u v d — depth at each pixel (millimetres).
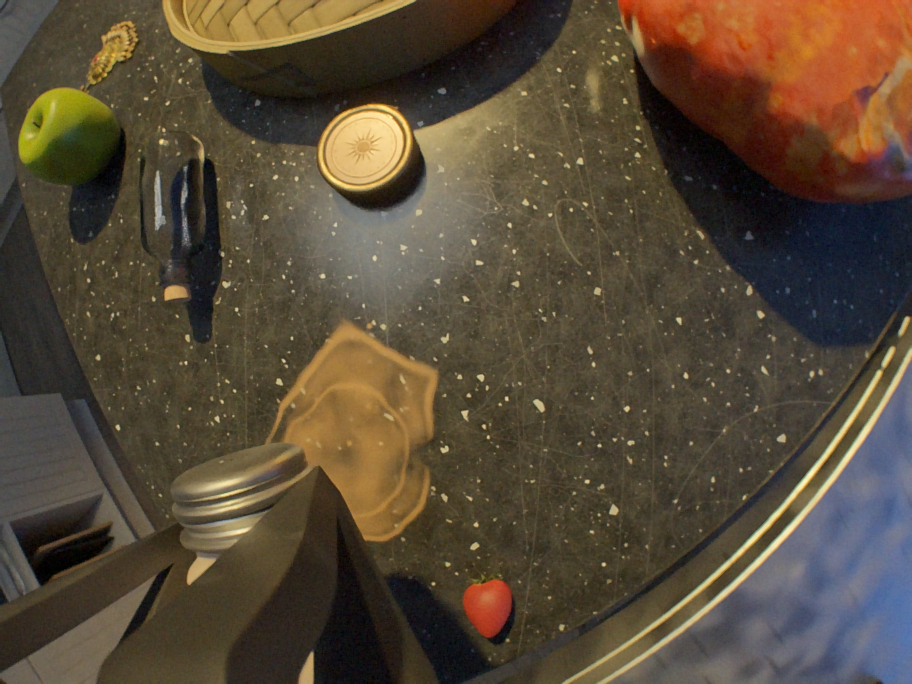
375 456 199
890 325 109
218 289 233
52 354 1702
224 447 230
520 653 170
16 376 1853
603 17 158
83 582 74
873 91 50
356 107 189
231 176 232
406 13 152
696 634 127
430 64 191
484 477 181
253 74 199
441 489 188
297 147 217
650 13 102
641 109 155
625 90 157
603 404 163
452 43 180
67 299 289
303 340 213
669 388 153
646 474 155
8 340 1896
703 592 137
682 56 100
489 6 164
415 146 182
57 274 296
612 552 158
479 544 180
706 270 146
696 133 145
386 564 196
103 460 1479
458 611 182
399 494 195
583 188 167
